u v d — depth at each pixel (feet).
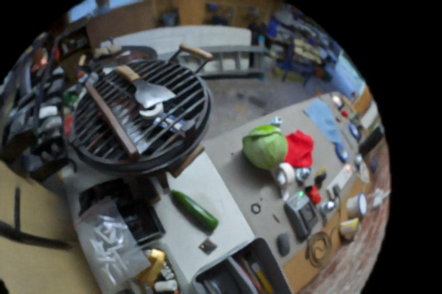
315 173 2.190
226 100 6.492
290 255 1.844
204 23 5.982
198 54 1.160
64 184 2.112
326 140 2.391
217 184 2.093
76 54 5.433
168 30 4.892
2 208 0.735
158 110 1.033
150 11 4.037
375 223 1.108
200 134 1.093
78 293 1.265
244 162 2.242
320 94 6.811
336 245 1.820
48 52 1.549
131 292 1.698
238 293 1.675
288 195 2.088
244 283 1.239
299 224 1.833
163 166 1.026
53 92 1.767
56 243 1.297
